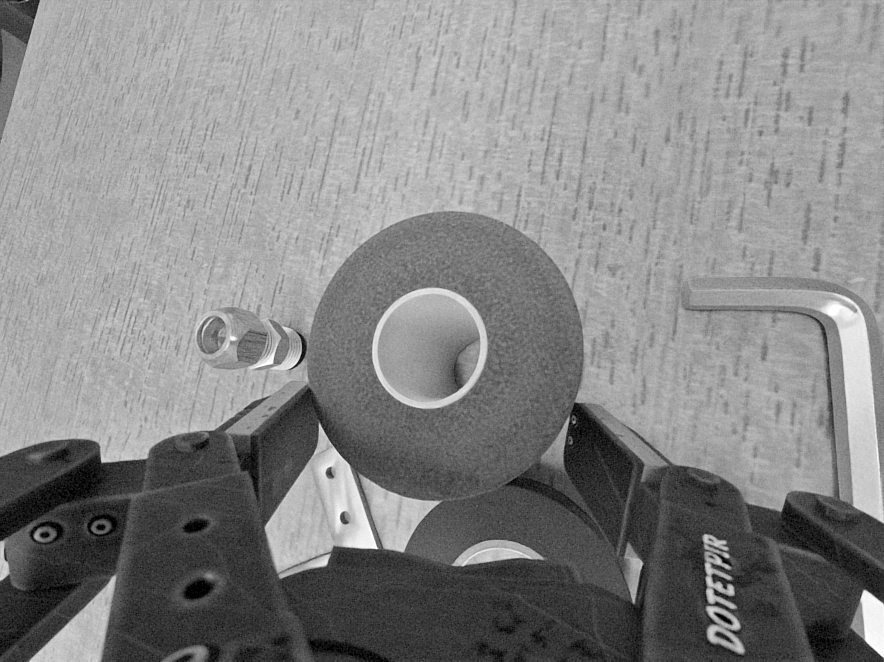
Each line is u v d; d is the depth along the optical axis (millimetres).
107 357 228
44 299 255
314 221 196
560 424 80
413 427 88
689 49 152
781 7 144
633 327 143
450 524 135
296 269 195
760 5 147
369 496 165
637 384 140
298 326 190
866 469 110
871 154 129
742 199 139
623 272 147
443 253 93
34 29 312
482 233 91
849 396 114
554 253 157
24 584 56
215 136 228
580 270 152
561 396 80
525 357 83
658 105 153
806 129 136
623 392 141
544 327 83
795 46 141
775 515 68
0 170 295
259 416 80
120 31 274
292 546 173
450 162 177
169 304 219
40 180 277
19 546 55
